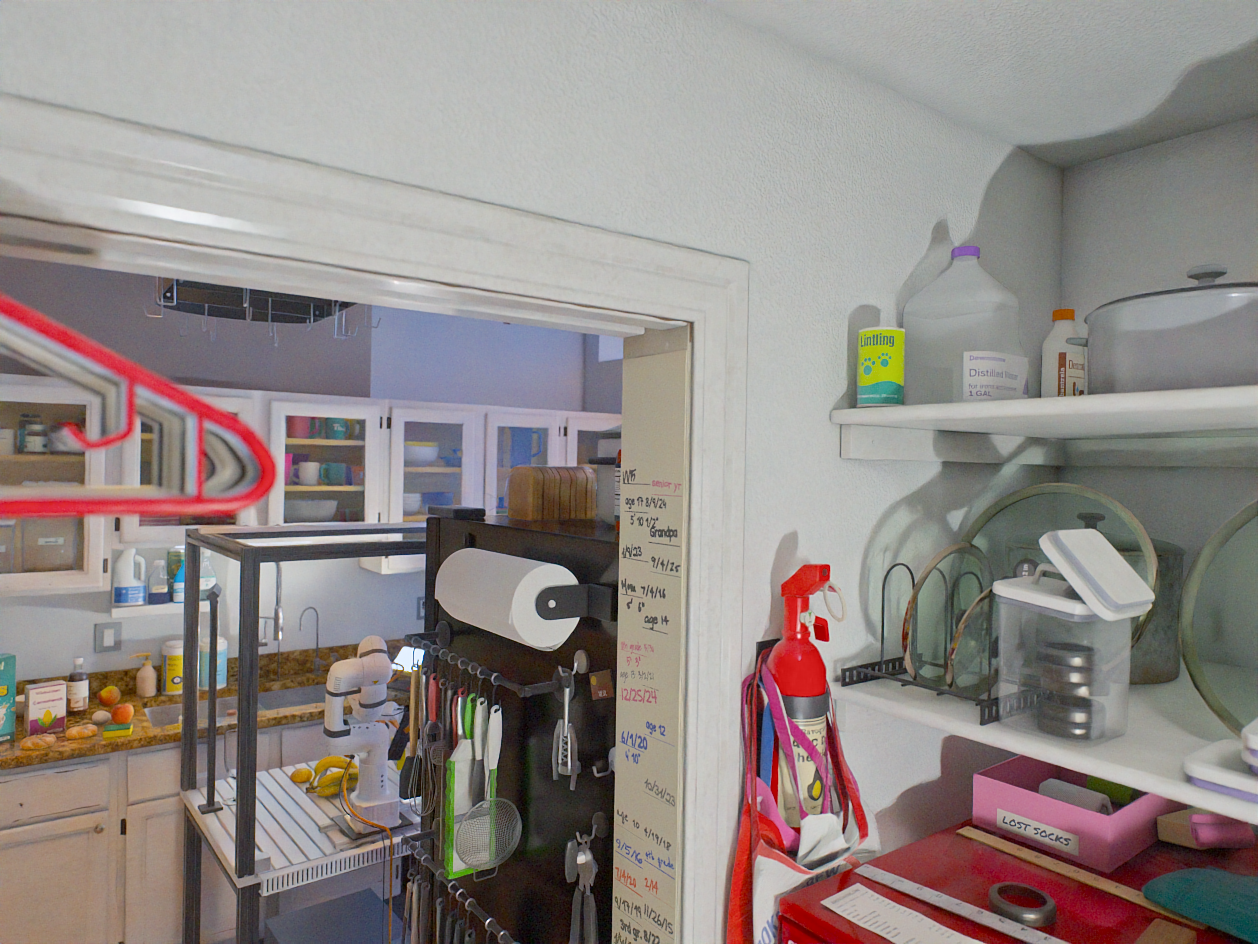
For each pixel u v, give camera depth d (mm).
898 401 1155
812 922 971
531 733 1435
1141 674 1220
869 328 1160
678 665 1047
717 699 1062
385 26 808
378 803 2364
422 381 4189
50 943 2681
